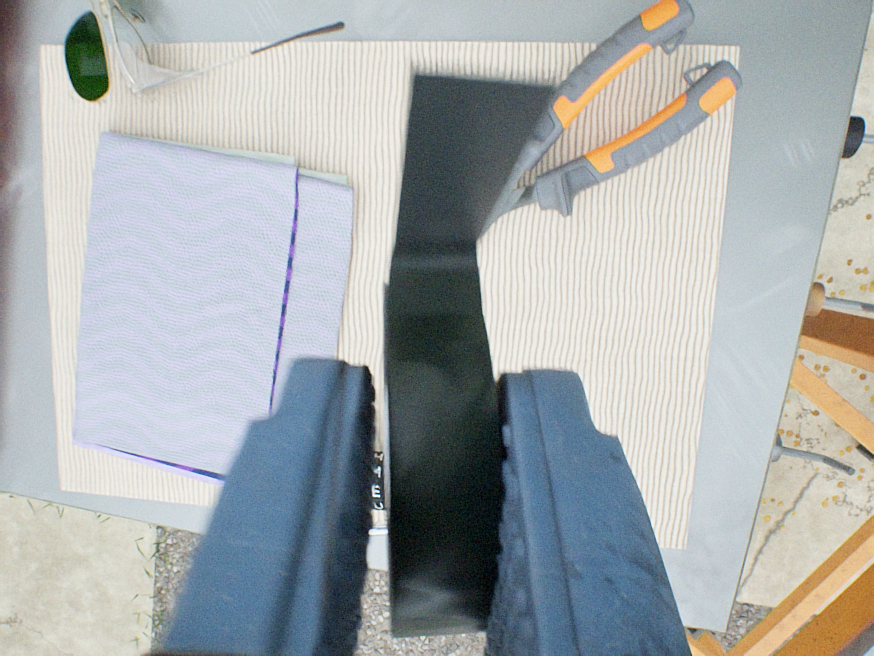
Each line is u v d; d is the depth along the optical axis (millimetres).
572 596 55
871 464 1234
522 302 373
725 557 386
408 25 362
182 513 428
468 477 74
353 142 371
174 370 393
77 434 414
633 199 357
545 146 338
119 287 388
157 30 380
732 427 374
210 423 397
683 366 367
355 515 72
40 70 393
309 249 376
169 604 1480
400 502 74
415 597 78
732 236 358
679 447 375
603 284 366
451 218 74
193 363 391
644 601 54
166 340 391
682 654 51
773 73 342
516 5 353
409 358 79
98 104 352
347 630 73
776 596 1298
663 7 314
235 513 60
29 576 1518
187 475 415
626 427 377
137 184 378
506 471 73
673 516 382
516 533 66
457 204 69
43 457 435
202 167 370
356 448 71
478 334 82
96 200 376
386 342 87
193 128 381
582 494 64
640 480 381
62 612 1522
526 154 341
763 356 366
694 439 373
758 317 363
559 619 53
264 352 384
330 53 365
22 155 403
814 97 341
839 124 342
